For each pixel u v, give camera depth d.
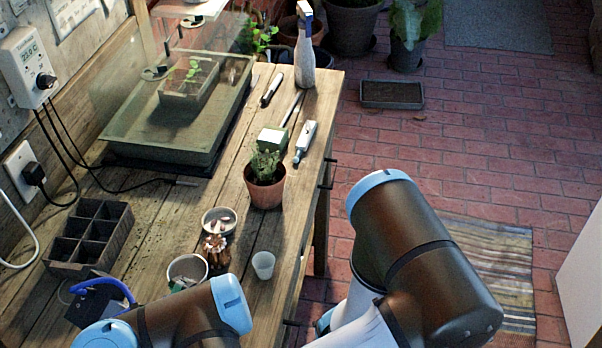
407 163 2.476
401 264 0.437
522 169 2.443
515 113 2.750
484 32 3.346
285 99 1.363
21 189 1.006
